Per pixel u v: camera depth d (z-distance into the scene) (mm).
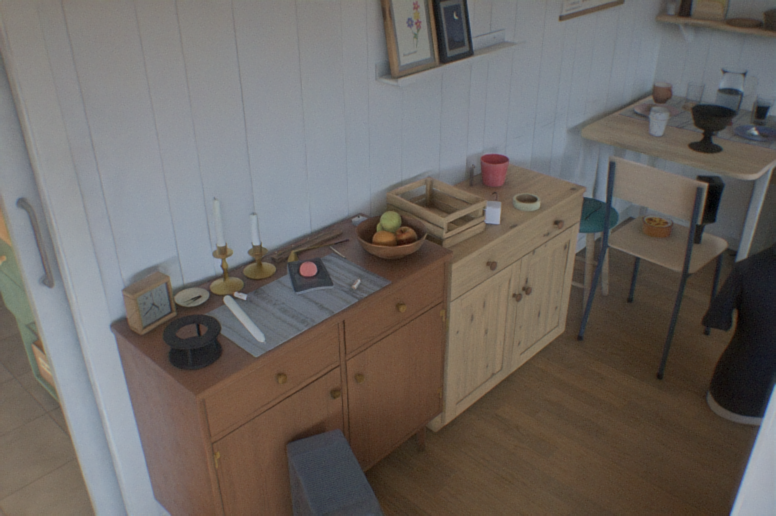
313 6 1905
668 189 2488
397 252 1970
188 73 1703
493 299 2408
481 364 2507
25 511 2235
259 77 1857
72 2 1454
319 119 2060
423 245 2104
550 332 2832
